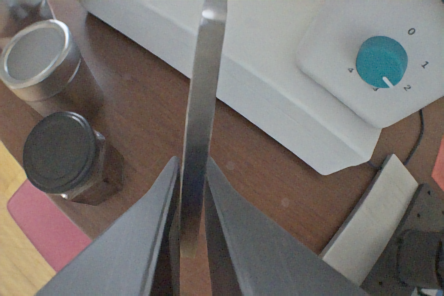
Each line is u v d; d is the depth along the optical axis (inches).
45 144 5.55
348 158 7.79
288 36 7.99
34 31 6.05
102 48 10.25
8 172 32.93
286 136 9.19
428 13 3.54
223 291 2.06
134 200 8.70
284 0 8.59
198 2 7.76
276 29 7.98
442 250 6.84
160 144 9.49
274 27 8.00
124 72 10.09
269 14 8.16
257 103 8.58
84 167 5.64
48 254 16.58
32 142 5.46
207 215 3.03
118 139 9.23
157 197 2.35
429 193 10.28
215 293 2.61
